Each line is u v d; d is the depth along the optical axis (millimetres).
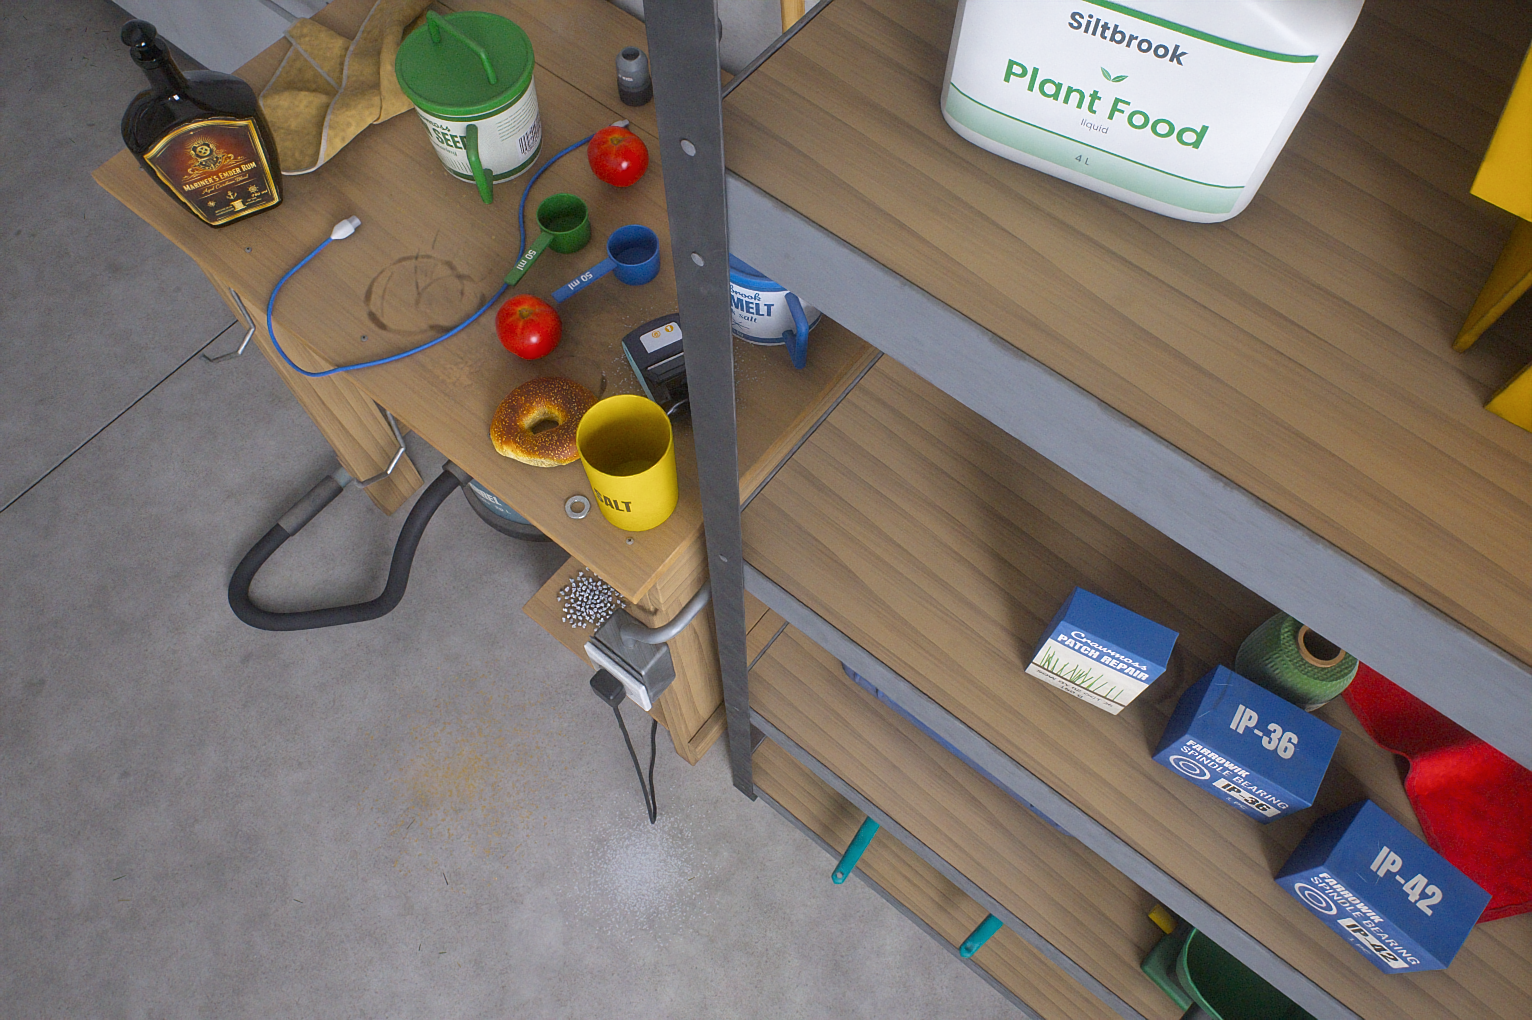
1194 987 967
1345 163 482
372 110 1203
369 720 1796
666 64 440
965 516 892
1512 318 446
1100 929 1166
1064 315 445
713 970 1633
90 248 2221
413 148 1209
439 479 1690
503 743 1781
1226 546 437
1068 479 908
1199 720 743
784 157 482
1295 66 385
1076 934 1163
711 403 666
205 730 1787
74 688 1817
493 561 1923
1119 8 392
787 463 913
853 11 522
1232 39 383
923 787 1231
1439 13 525
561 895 1678
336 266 1137
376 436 1788
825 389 1080
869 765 1241
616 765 1767
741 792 1749
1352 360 436
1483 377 433
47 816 1725
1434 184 477
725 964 1637
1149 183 451
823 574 869
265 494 1978
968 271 455
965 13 432
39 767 1759
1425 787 794
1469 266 458
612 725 1795
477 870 1694
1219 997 1065
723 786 1753
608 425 967
